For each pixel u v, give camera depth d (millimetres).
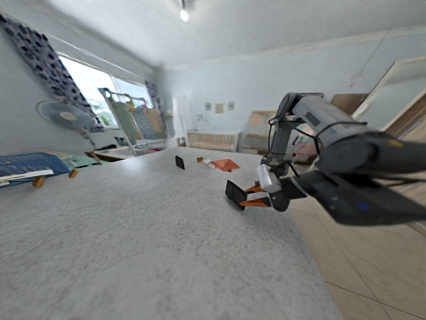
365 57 1383
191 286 156
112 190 372
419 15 1047
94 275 163
